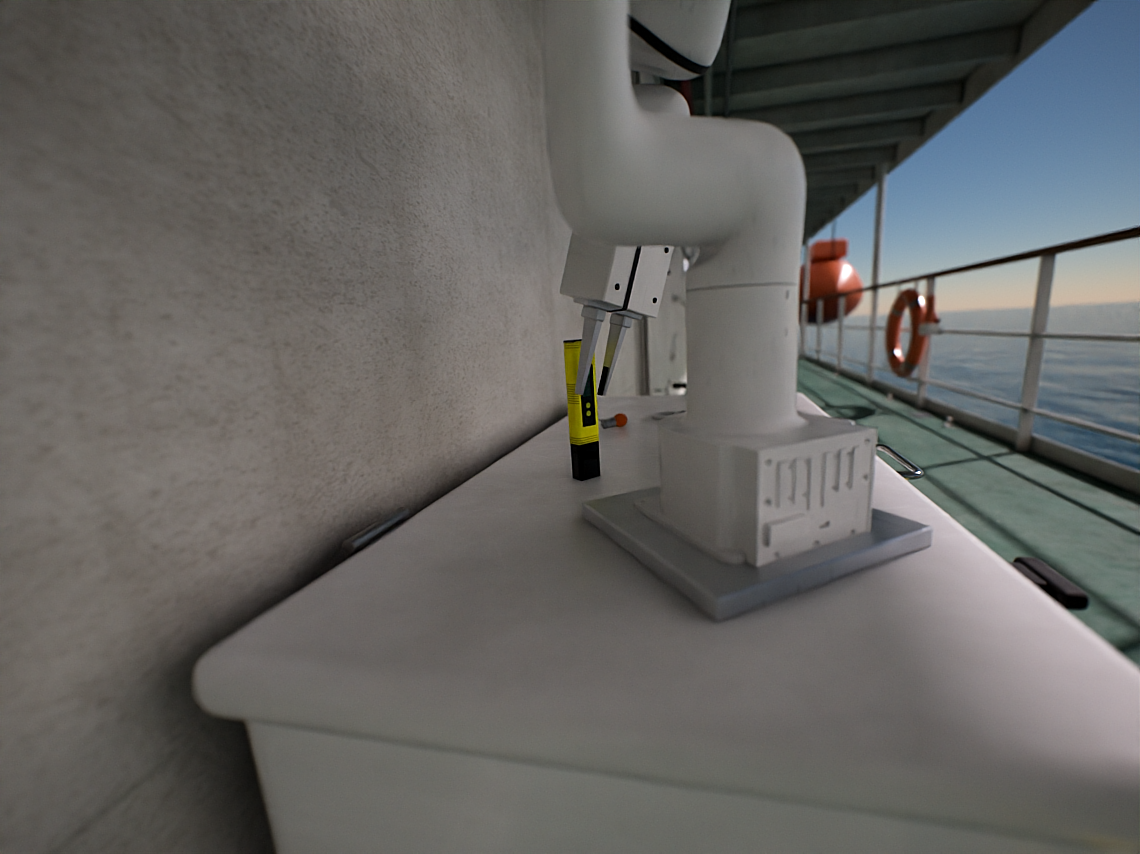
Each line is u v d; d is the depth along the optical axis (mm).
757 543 311
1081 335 2264
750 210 321
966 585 308
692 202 310
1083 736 197
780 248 327
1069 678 228
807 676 238
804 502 323
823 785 205
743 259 328
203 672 274
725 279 333
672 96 458
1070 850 202
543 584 338
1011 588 303
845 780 203
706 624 284
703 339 352
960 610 283
